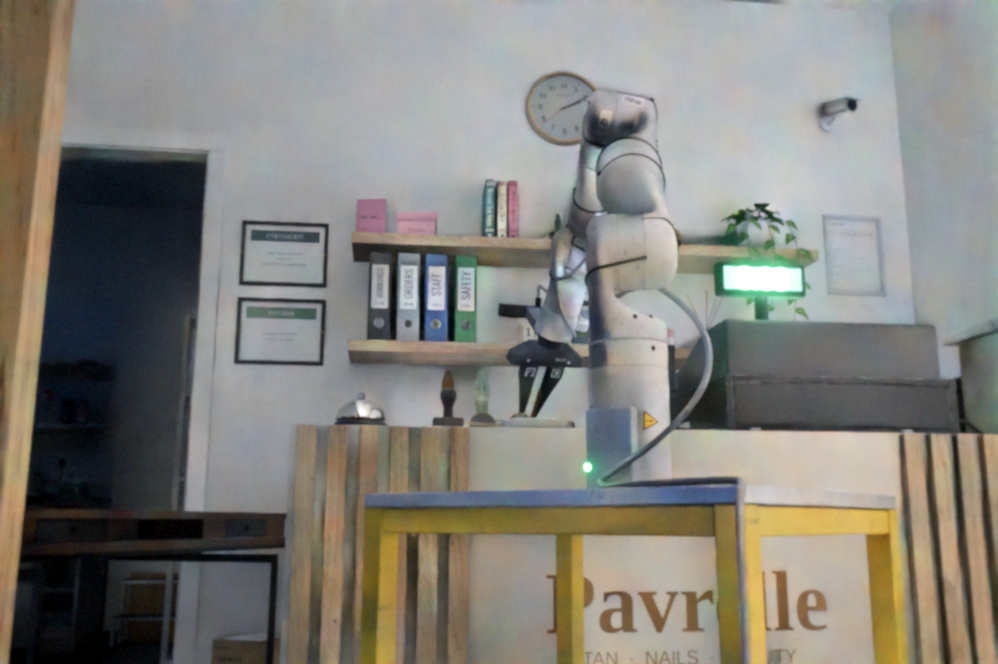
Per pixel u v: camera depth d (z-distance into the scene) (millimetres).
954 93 3565
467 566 1387
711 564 1451
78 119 3521
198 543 2326
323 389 3437
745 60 3922
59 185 6174
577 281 1775
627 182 1234
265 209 3542
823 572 1470
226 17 3673
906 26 3911
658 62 3869
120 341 6422
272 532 2756
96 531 2046
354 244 3322
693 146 3814
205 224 3488
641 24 3894
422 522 1018
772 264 1671
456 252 3418
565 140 3700
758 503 812
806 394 1592
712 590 1442
